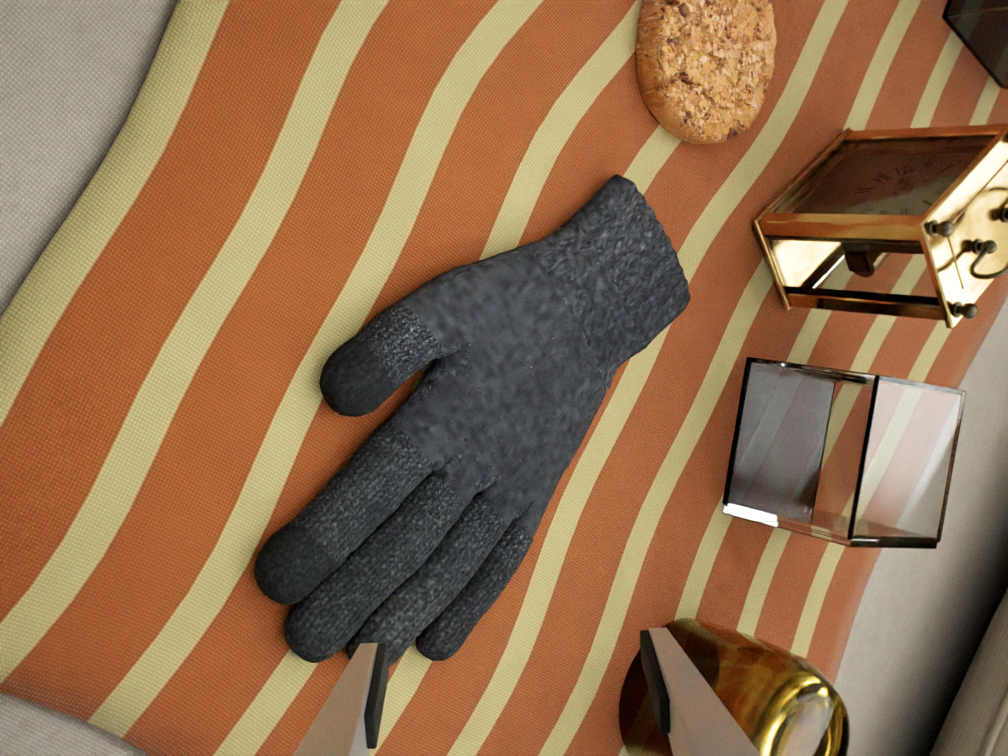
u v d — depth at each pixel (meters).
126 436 0.392
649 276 0.515
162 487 0.402
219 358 0.409
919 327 0.682
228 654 0.426
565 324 0.485
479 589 0.480
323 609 0.433
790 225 0.558
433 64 0.450
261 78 0.406
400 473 0.446
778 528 0.622
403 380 0.444
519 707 0.520
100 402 0.385
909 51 0.642
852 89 0.614
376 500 0.441
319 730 0.226
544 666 0.527
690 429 0.568
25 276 0.368
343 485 0.435
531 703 0.525
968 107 0.685
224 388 0.412
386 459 0.442
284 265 0.421
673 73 0.510
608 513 0.540
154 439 0.398
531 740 0.528
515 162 0.480
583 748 0.549
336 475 0.440
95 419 0.384
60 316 0.373
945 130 0.565
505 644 0.510
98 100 0.375
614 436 0.536
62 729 0.394
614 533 0.544
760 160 0.576
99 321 0.381
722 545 0.595
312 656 0.435
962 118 0.682
